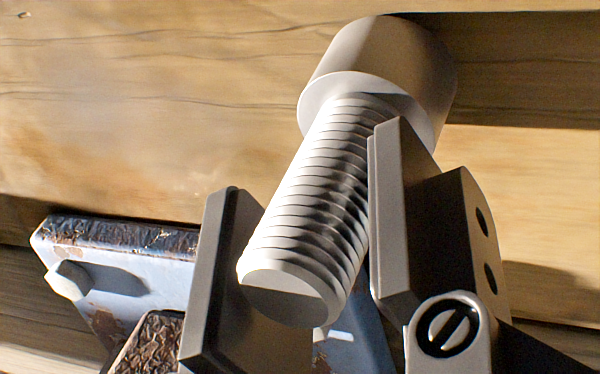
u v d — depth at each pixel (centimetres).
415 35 15.7
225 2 17.5
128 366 24.2
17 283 32.7
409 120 15.2
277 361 14.0
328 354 23.9
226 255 13.8
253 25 17.7
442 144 18.1
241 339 13.2
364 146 14.4
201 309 13.1
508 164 17.7
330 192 13.4
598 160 16.7
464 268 11.6
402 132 13.3
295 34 17.4
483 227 13.2
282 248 12.5
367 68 14.9
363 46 15.4
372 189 12.8
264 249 12.7
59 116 23.0
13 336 37.3
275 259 12.6
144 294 25.6
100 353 34.7
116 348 28.6
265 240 12.9
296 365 14.5
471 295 10.5
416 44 15.6
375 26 15.9
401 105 15.0
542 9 14.7
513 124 16.9
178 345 24.3
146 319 25.5
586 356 21.7
